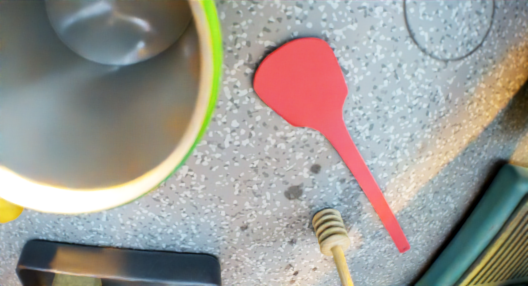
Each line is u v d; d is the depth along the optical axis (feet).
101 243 0.787
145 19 0.458
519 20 0.468
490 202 0.708
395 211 0.787
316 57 0.523
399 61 0.542
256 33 0.507
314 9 0.483
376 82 0.568
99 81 0.453
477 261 0.775
